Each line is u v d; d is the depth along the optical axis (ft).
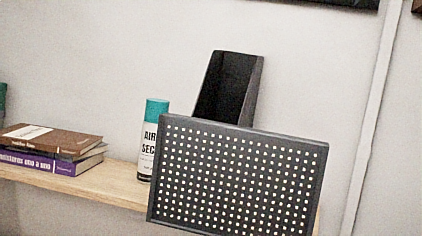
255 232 2.494
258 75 3.218
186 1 3.420
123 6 3.550
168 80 3.547
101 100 3.715
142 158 3.215
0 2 3.814
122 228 3.840
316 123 3.313
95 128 3.766
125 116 3.682
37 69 3.820
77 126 3.805
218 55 3.228
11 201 4.082
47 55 3.777
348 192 3.299
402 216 3.258
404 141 3.181
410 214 3.243
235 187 2.480
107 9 3.586
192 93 3.514
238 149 2.449
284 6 3.249
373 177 3.269
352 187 3.264
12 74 3.887
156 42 3.526
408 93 3.129
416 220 3.239
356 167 3.237
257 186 2.453
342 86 3.230
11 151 3.222
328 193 3.366
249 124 3.245
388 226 3.293
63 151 3.135
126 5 3.542
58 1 3.681
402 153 3.196
